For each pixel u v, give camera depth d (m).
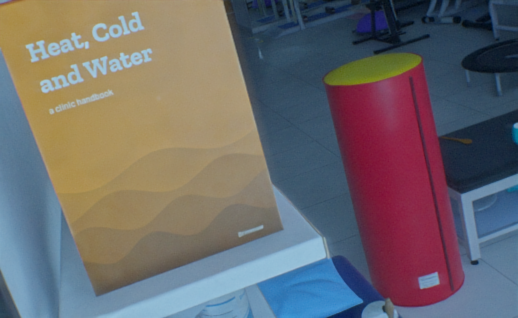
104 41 0.509
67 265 0.635
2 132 0.708
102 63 0.513
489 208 3.729
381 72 2.988
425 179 3.089
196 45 0.527
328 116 6.376
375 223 3.192
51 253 0.759
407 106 2.975
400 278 3.245
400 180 3.062
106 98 0.520
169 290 0.541
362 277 2.341
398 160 3.031
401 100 2.959
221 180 0.562
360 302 2.127
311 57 8.850
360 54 8.319
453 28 8.340
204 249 0.574
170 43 0.522
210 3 0.521
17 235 0.608
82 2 0.498
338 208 4.503
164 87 0.529
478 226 3.582
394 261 3.221
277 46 10.103
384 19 9.137
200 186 0.558
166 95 0.531
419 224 3.133
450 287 3.274
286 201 0.643
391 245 3.192
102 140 0.528
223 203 0.568
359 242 4.009
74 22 0.500
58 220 0.906
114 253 0.555
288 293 2.199
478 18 7.991
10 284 0.520
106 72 0.515
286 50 9.668
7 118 0.771
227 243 0.578
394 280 3.266
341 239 4.099
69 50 0.504
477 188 3.363
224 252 0.578
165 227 0.560
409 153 3.029
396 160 3.031
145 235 0.558
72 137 0.522
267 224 0.583
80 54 0.507
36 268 0.644
